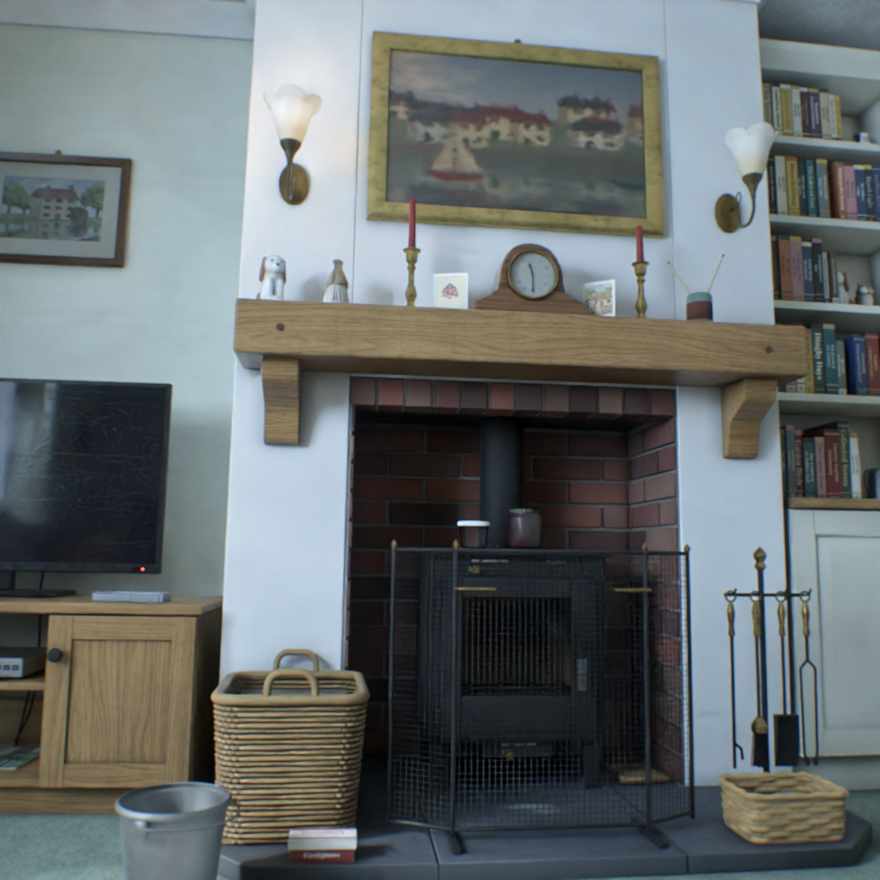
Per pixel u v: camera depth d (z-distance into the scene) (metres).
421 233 2.184
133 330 2.457
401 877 1.510
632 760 2.222
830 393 2.442
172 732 1.878
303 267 2.134
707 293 2.097
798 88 2.576
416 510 2.444
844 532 2.204
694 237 2.275
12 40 2.540
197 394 2.453
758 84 2.369
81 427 2.189
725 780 1.748
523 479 2.501
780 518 2.189
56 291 2.447
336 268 2.033
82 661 1.885
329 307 1.933
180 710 1.887
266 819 1.598
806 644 1.965
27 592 2.044
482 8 2.300
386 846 1.603
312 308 1.928
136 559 2.157
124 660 1.896
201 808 1.452
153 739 1.879
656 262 2.251
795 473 2.388
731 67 2.367
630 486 2.503
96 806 1.877
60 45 2.555
